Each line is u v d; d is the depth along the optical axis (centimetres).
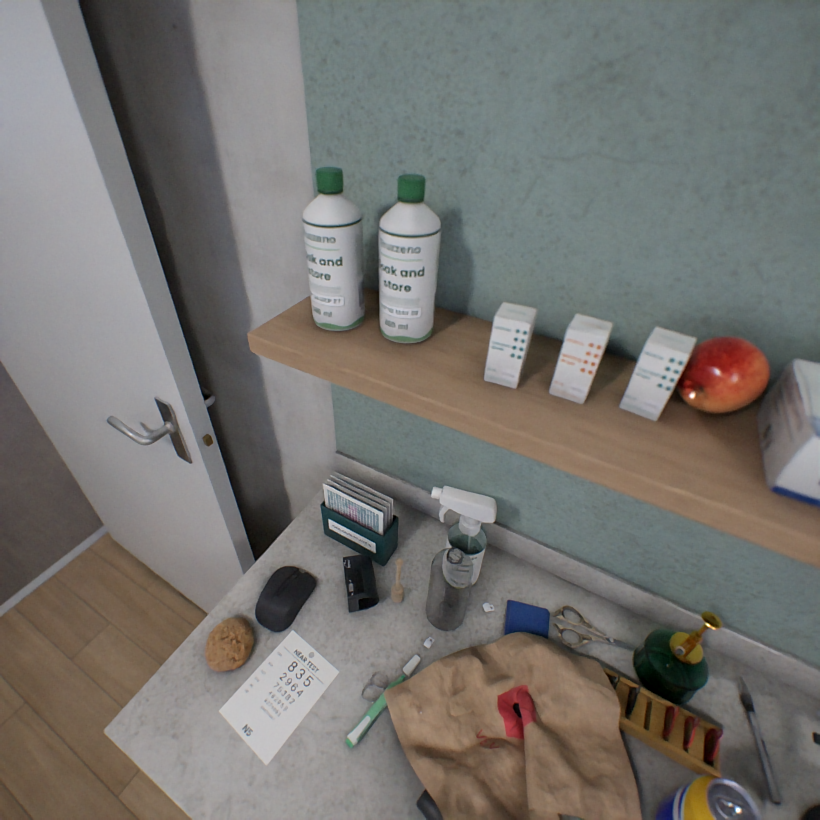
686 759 57.9
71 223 65.7
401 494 90.2
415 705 61.6
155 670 146.6
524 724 60.1
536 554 79.3
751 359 41.2
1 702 139.2
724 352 41.9
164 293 67.9
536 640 66.9
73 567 174.4
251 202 71.5
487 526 82.0
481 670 65.3
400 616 74.0
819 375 39.6
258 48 57.1
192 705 63.9
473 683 64.9
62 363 101.2
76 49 49.3
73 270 73.5
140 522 141.8
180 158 74.1
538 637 68.1
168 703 64.1
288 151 63.0
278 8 53.2
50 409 128.1
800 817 55.3
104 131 54.1
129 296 67.9
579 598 76.6
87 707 138.4
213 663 65.7
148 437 81.6
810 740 61.4
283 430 103.3
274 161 65.1
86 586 168.5
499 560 82.0
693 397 44.7
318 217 49.0
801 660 63.6
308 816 55.0
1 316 107.1
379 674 67.2
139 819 118.9
